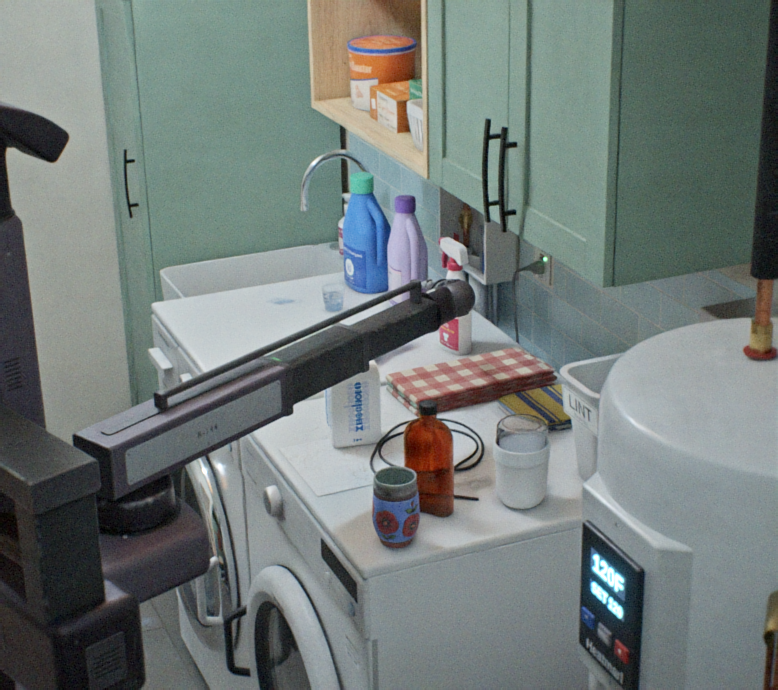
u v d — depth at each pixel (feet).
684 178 8.488
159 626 13.999
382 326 9.425
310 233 15.068
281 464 9.812
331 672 9.383
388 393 10.768
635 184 8.375
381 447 9.940
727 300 9.349
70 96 15.034
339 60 12.367
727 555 6.329
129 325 15.745
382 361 11.289
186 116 14.158
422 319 9.706
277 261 14.888
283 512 9.878
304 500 9.425
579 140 8.554
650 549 6.491
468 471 9.661
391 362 11.269
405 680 9.005
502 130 9.150
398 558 8.706
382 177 14.234
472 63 9.647
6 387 8.022
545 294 11.575
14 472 7.041
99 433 8.001
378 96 11.661
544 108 8.869
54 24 14.732
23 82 14.809
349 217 12.494
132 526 8.051
